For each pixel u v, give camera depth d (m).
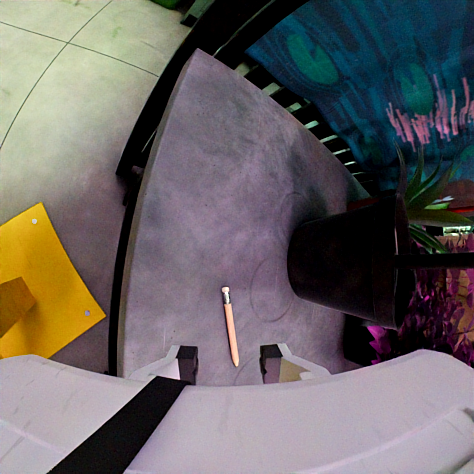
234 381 0.219
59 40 0.463
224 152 0.228
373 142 0.361
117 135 0.694
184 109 0.196
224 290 0.212
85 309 0.594
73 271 0.580
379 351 0.299
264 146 0.272
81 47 0.537
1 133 0.393
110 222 0.683
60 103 0.531
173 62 0.249
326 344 0.360
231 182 0.232
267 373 0.097
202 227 0.206
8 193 0.437
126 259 0.185
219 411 0.050
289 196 0.299
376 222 0.186
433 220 0.283
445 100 0.182
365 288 0.189
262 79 0.319
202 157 0.209
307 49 0.193
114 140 0.688
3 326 0.239
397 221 0.265
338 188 0.416
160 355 0.169
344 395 0.053
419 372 0.053
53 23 0.420
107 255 0.671
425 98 0.200
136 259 0.164
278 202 0.282
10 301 0.316
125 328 0.153
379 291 0.173
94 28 0.552
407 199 0.315
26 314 0.454
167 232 0.183
